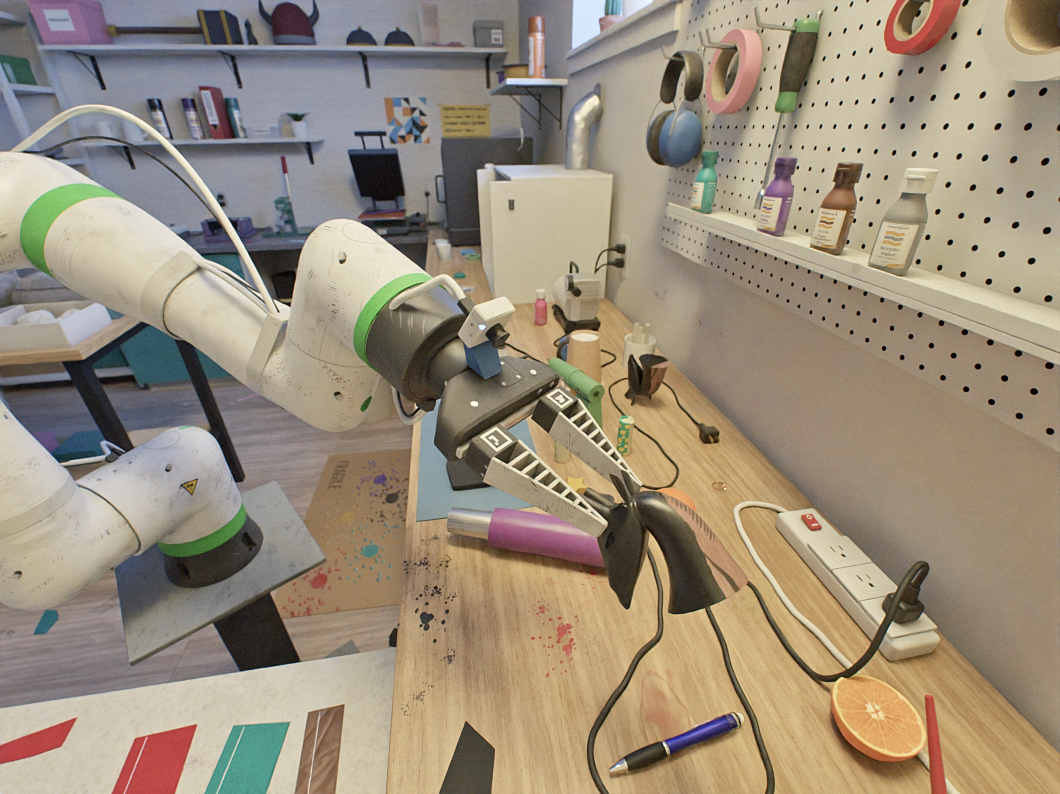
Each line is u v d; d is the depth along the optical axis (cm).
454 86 277.5
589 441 39.1
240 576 80.7
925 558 54.2
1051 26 36.0
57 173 52.7
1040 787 39.0
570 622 53.1
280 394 49.8
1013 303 39.7
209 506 75.1
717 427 87.6
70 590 59.4
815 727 43.4
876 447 59.5
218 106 251.5
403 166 293.5
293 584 163.7
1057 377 38.7
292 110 269.4
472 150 203.5
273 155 278.5
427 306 39.6
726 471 76.3
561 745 42.4
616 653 49.9
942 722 43.6
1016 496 44.4
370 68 266.2
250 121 268.4
